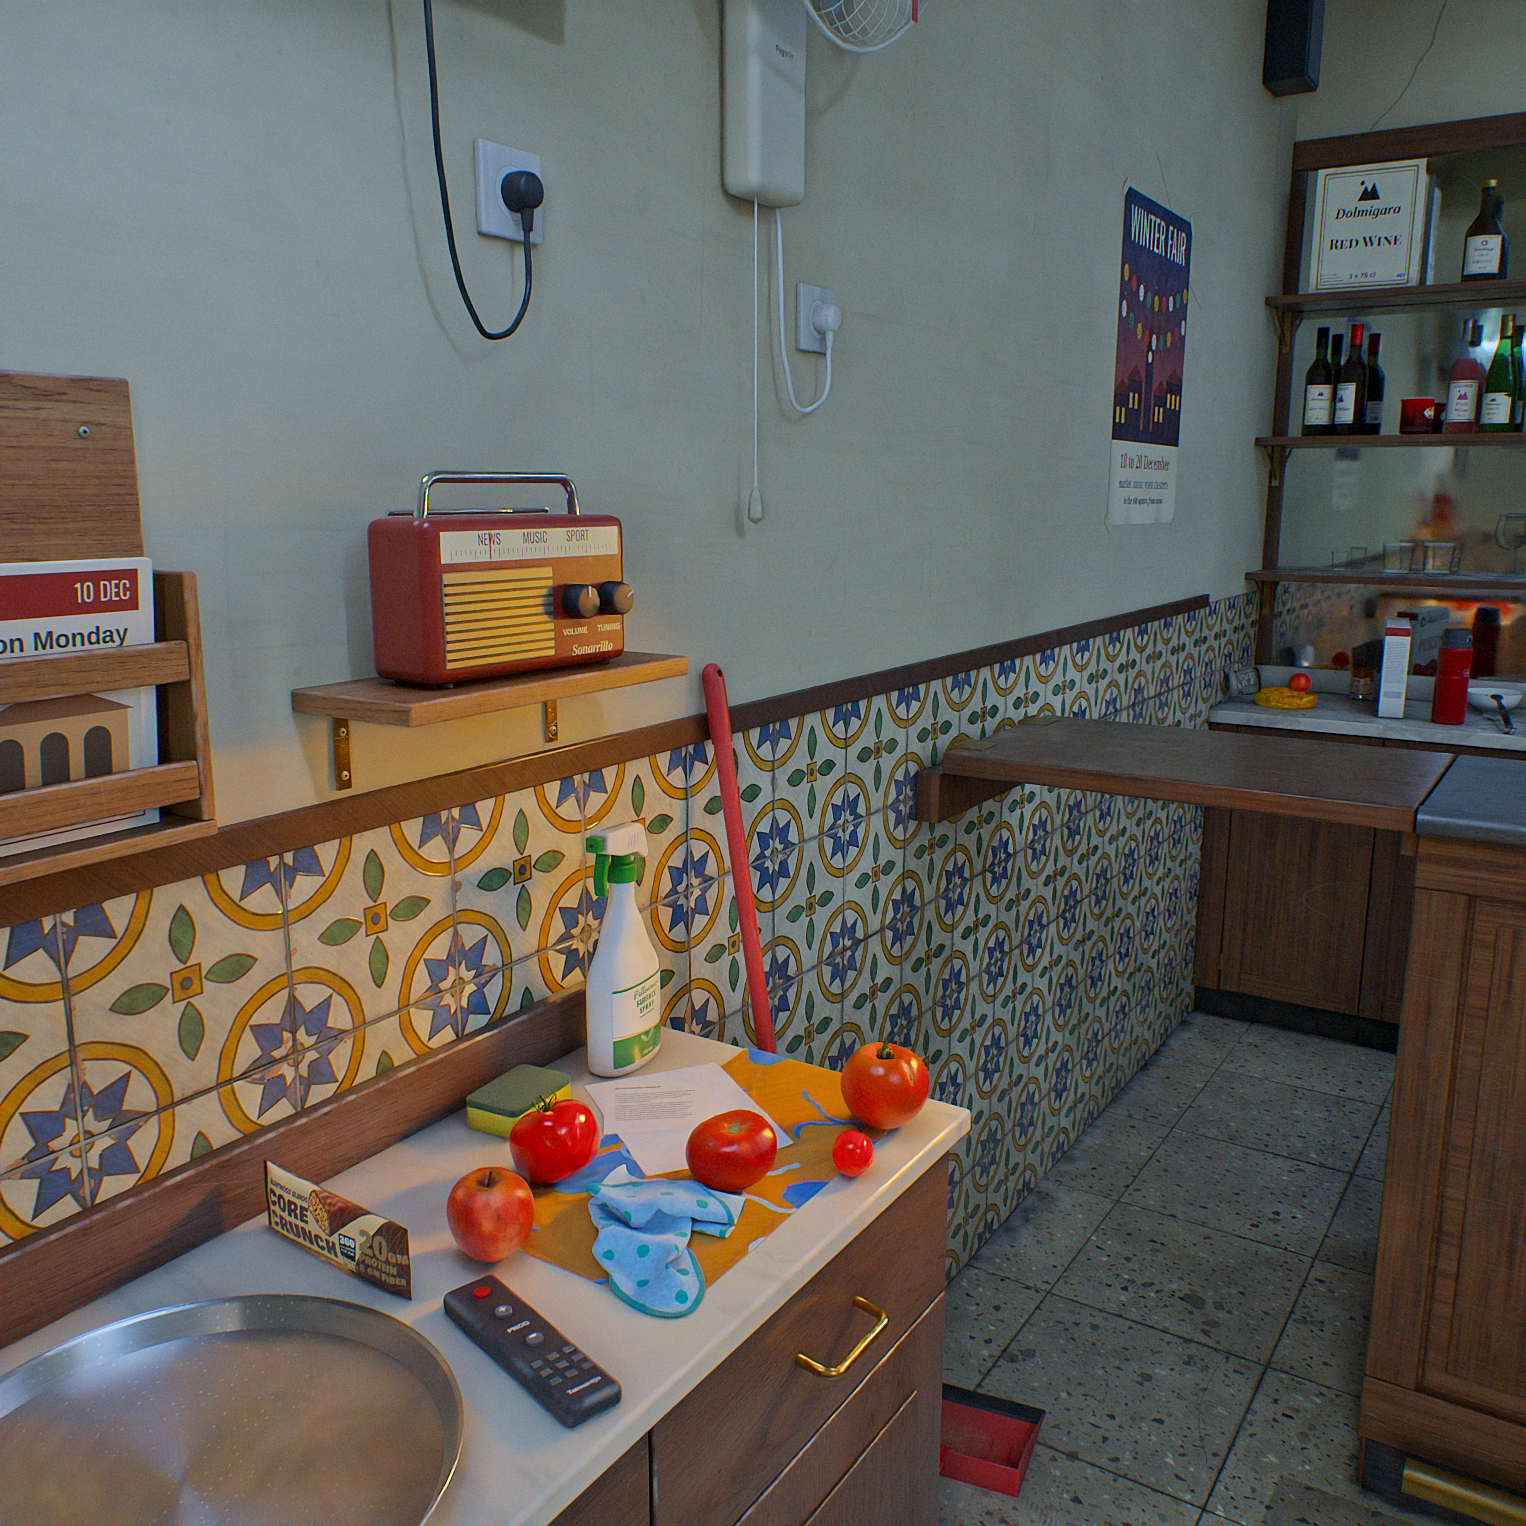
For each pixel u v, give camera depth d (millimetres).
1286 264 3871
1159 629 3252
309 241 1128
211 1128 1144
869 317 1922
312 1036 1224
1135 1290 2564
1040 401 2480
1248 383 3686
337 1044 1250
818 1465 1199
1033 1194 2912
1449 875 1814
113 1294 1055
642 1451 959
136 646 959
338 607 1195
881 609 2050
